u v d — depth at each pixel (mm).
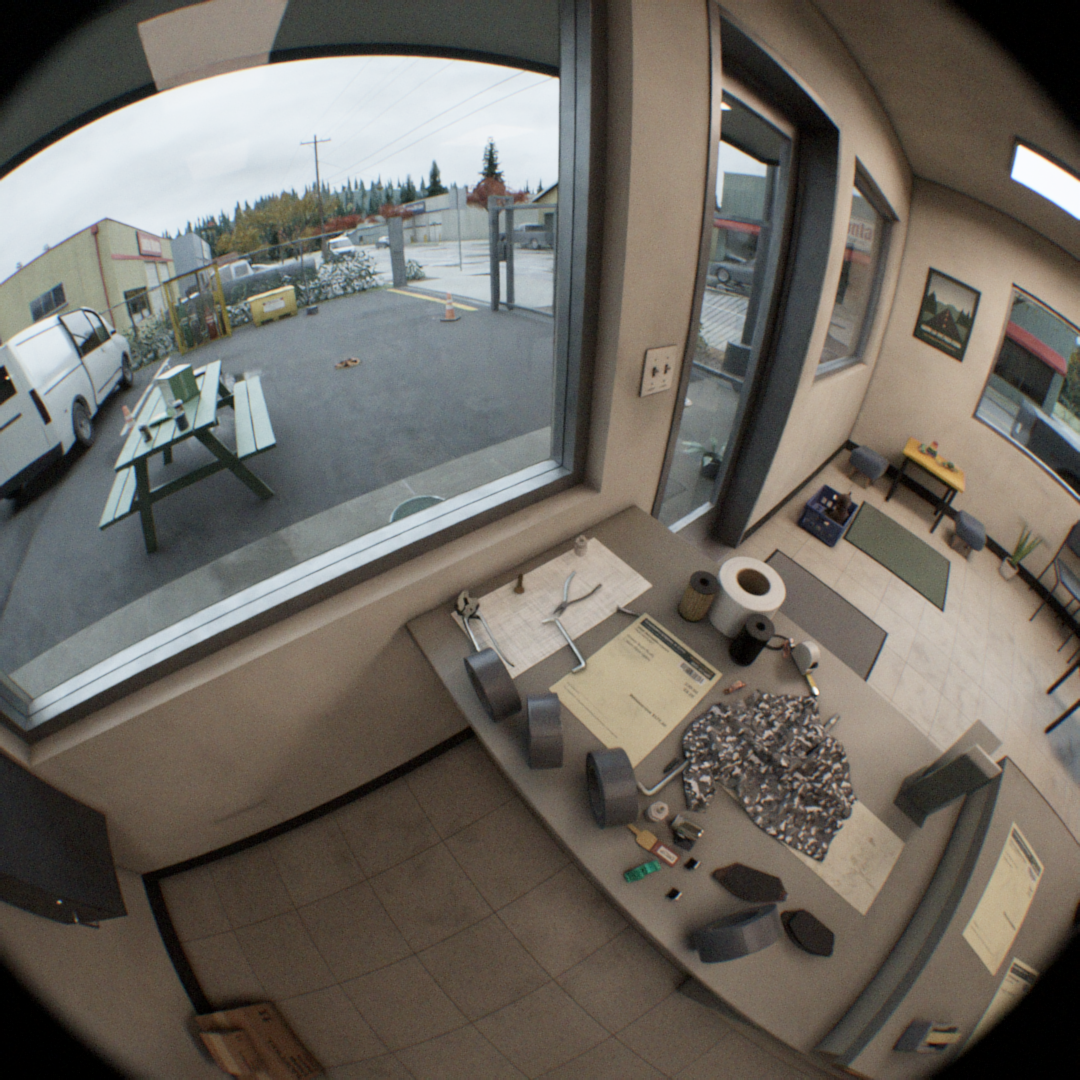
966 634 1550
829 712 655
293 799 978
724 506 2096
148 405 2326
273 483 2660
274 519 2355
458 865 1051
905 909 297
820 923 338
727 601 782
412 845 1093
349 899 914
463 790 1257
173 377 2048
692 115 506
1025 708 1054
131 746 527
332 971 693
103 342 4589
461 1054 507
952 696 1290
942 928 184
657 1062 447
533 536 962
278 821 998
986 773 314
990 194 799
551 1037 572
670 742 651
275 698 734
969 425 2004
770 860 461
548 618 865
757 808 535
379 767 1159
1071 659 1106
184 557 2079
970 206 1108
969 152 575
